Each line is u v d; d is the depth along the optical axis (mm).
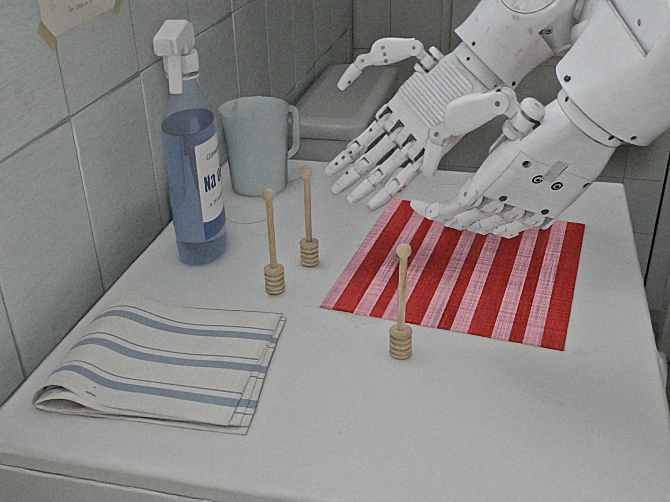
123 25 844
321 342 708
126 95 865
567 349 692
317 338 714
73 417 626
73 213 782
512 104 529
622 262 822
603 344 697
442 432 603
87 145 796
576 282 789
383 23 1925
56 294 766
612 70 472
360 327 728
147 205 940
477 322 728
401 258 641
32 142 708
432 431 604
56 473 598
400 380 659
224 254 854
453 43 1896
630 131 483
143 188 926
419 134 753
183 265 835
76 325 743
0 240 674
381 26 1929
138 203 917
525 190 551
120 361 675
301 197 977
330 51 1752
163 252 861
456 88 733
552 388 646
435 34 1909
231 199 977
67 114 755
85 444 599
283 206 956
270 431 607
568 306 748
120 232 881
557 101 519
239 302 769
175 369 669
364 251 850
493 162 544
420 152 755
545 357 682
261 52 1294
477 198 563
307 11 1541
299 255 849
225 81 1150
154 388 644
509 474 563
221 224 840
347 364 679
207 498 571
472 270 810
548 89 1909
